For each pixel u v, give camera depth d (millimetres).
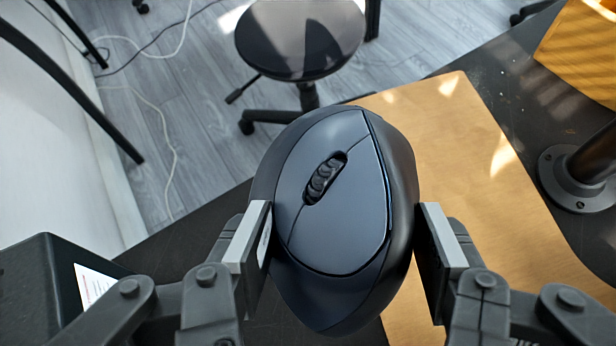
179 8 1738
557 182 325
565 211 320
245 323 298
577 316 70
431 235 102
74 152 1018
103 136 1246
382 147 116
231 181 1220
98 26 1746
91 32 1727
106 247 895
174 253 334
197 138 1323
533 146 358
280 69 781
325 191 115
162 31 1652
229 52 1538
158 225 1161
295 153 130
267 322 297
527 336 75
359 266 102
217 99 1410
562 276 289
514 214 322
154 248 338
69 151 984
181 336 64
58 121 1016
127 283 82
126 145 1184
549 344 73
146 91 1468
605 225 311
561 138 359
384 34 1512
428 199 337
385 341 283
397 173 111
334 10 855
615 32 336
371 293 102
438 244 97
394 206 105
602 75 360
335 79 1409
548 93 389
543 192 331
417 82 408
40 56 818
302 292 109
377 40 1497
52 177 806
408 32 1507
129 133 1365
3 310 170
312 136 131
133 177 1262
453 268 89
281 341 289
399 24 1536
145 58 1573
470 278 83
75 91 929
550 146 356
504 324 69
